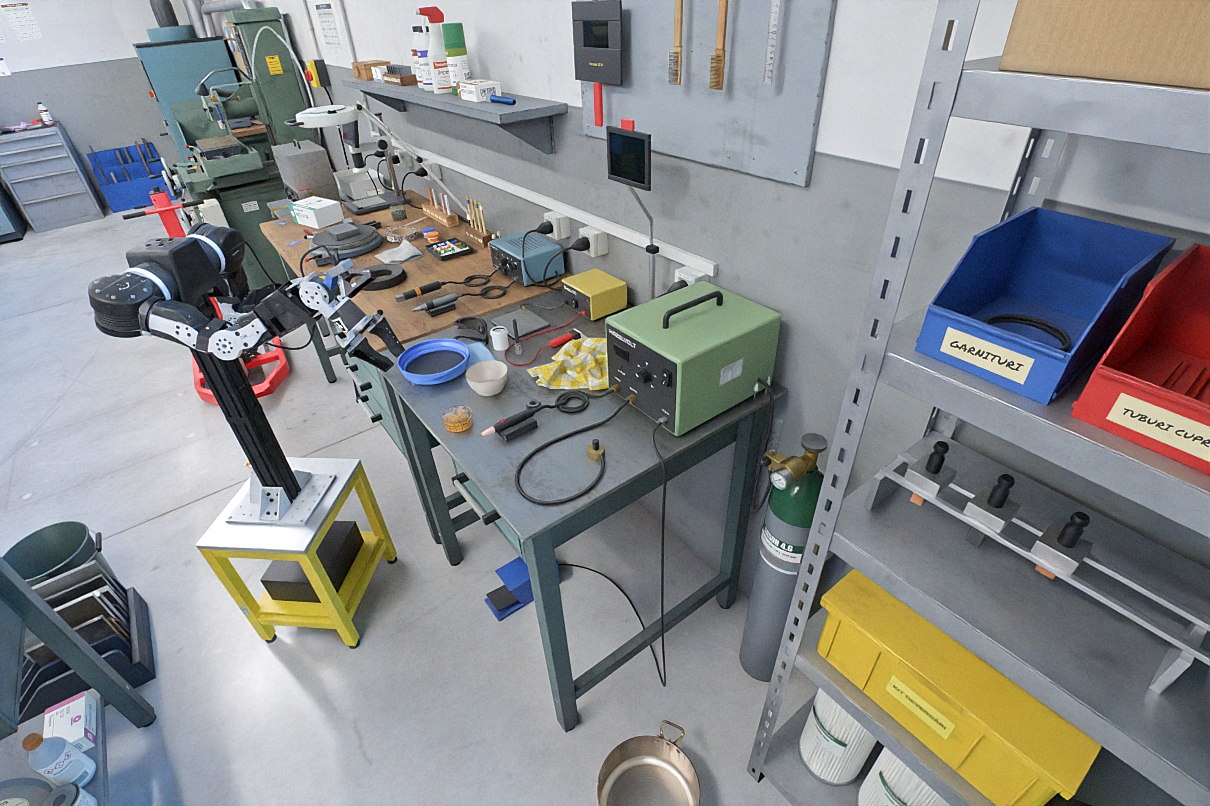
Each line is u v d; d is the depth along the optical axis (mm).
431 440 1918
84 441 2701
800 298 1232
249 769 1496
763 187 1197
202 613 1898
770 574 1377
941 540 852
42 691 1518
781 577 1358
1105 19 427
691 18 1155
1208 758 592
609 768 1423
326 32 3043
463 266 2024
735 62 1114
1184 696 647
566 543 2086
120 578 2027
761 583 1424
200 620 1876
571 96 1589
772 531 1308
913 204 589
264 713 1618
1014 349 593
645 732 1542
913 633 917
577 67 1436
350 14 2673
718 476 1730
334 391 2959
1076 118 457
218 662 1751
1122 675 672
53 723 1357
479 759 1502
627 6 1277
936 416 1044
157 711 1629
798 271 1209
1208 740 606
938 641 903
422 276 1969
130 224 5558
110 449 2642
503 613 1840
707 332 1177
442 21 1808
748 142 1164
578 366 1400
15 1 5044
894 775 1109
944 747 895
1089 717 646
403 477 2407
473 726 1572
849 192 1048
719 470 1714
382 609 1889
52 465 2563
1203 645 695
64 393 3062
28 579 1709
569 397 1339
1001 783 827
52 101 5506
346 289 1453
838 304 1161
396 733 1563
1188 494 492
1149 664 681
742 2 1051
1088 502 917
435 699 1638
